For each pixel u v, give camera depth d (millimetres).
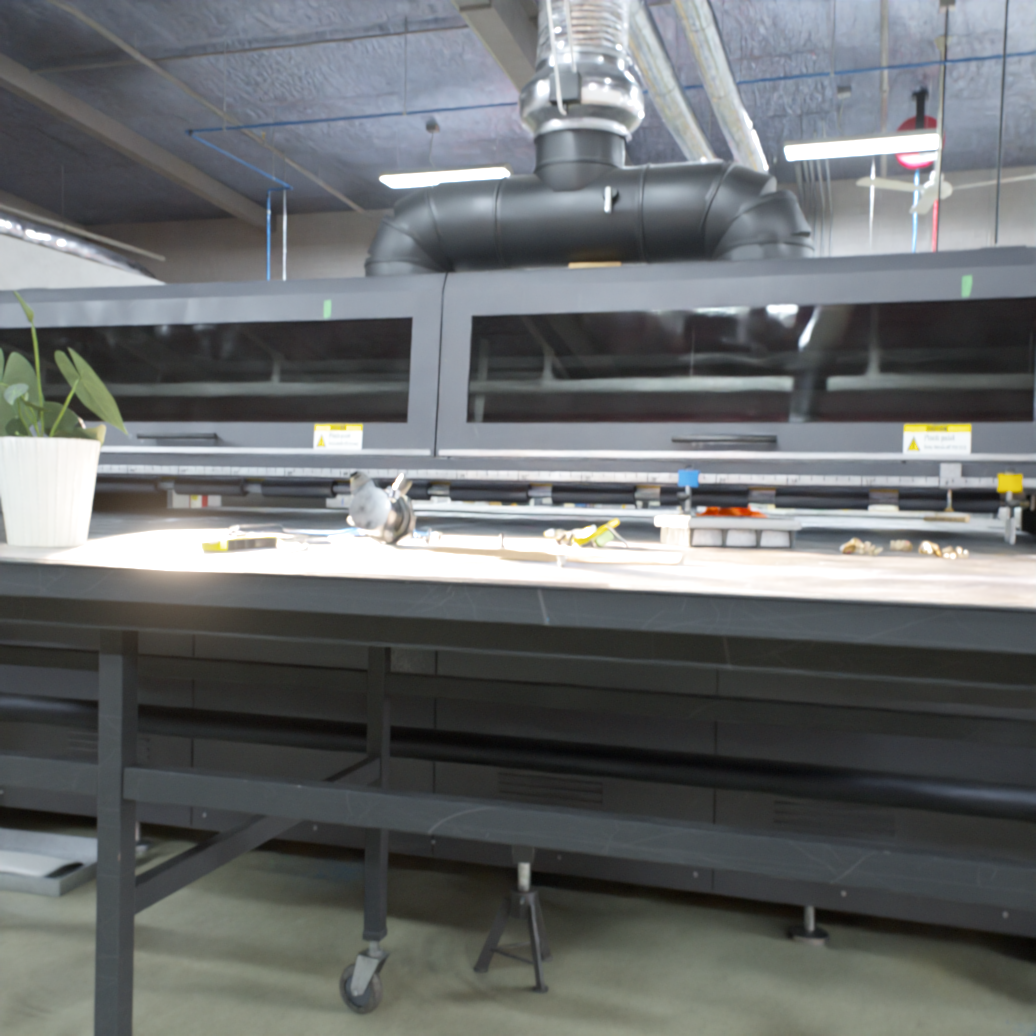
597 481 2685
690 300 2639
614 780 2728
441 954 2515
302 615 1269
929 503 2479
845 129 10304
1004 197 11175
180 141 11262
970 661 1058
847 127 10256
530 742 2560
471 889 2919
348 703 2939
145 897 1495
